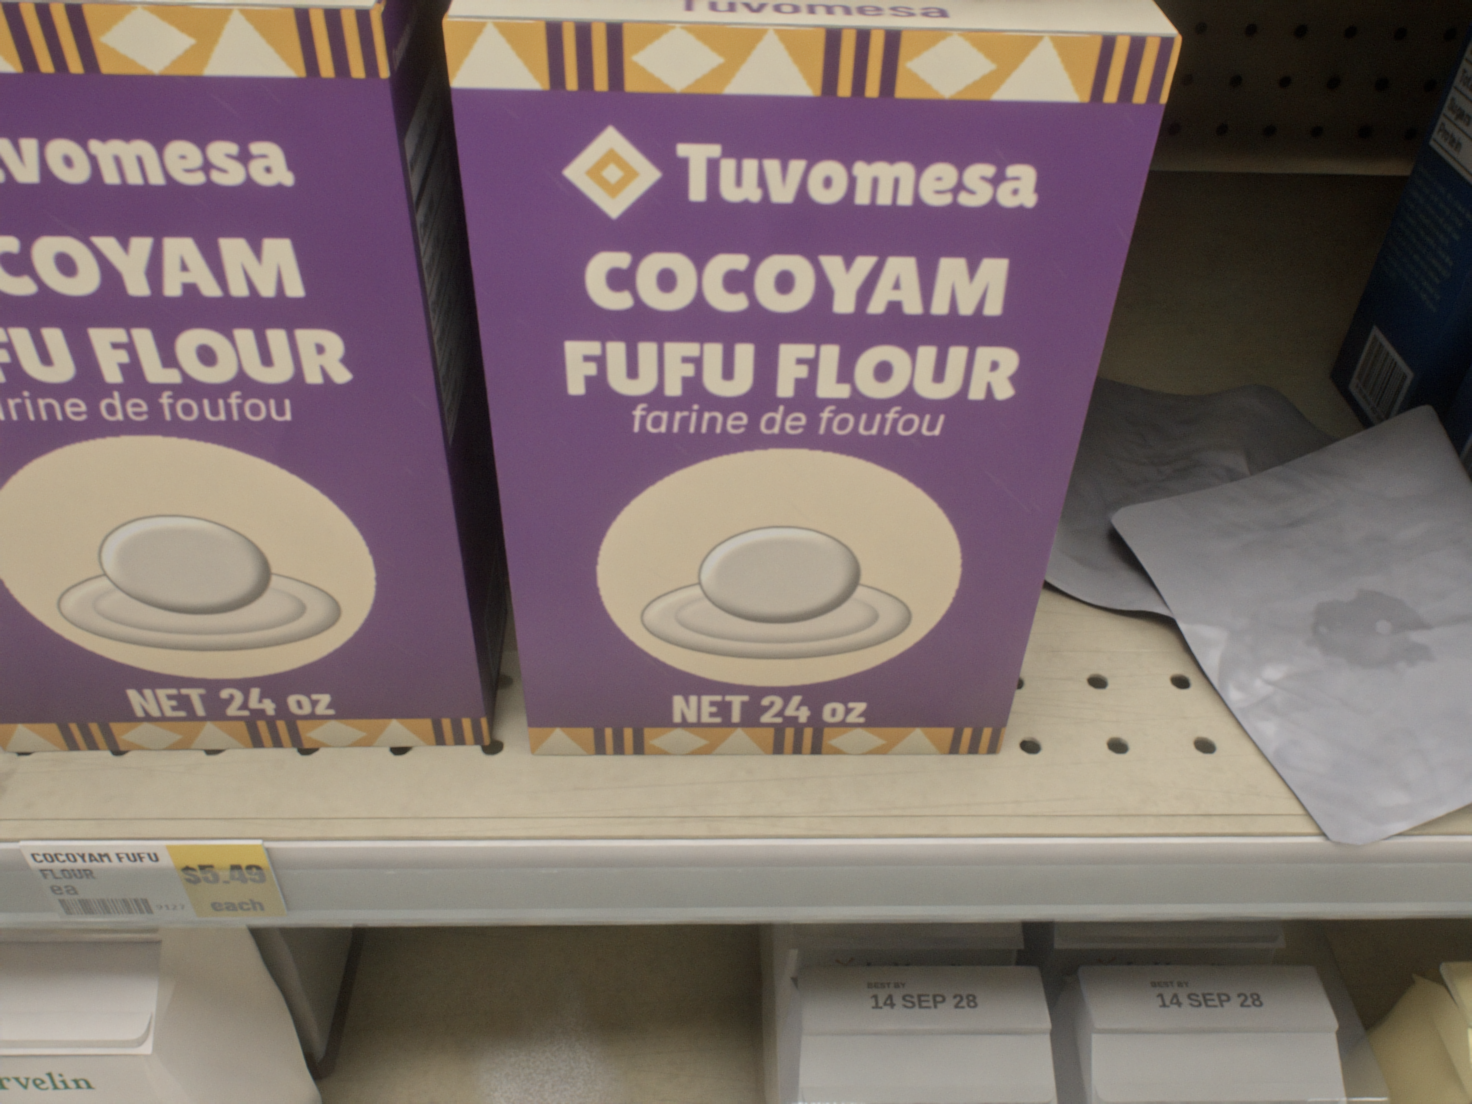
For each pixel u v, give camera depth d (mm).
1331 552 420
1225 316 561
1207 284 582
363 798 351
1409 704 376
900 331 275
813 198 254
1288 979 512
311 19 231
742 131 244
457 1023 682
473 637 338
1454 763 361
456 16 229
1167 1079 495
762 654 339
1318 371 531
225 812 346
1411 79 657
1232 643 399
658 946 721
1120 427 492
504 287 265
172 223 256
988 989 504
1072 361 281
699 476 299
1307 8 632
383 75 239
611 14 232
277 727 357
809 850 349
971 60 237
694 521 308
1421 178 461
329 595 325
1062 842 350
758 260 263
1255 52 646
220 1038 497
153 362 277
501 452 293
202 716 352
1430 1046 534
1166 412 497
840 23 233
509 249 259
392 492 304
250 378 281
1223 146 678
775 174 250
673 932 728
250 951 522
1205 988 508
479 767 361
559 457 294
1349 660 391
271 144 246
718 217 256
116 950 446
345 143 247
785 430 291
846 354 278
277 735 359
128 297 267
